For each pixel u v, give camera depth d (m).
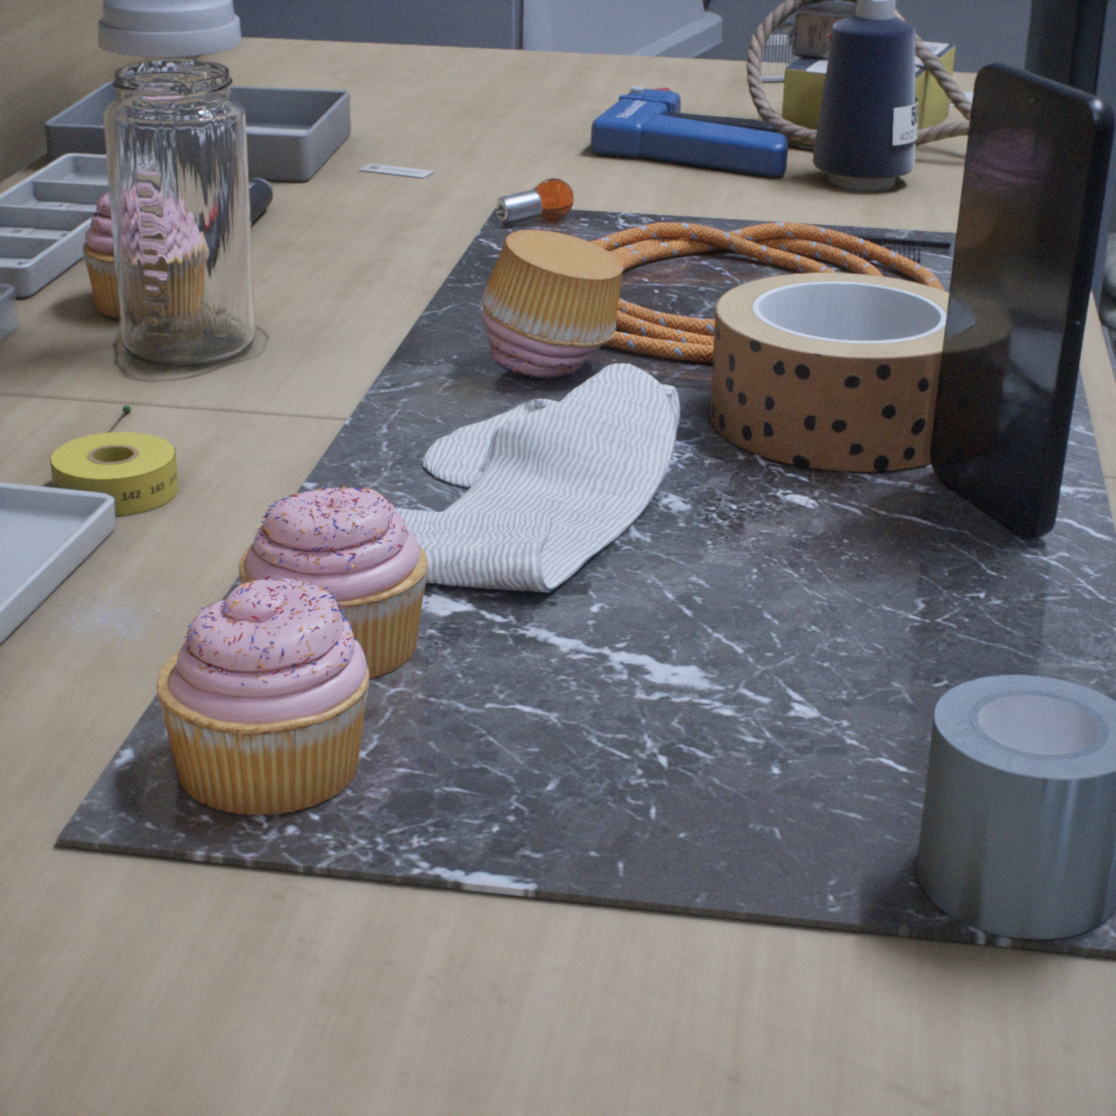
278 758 0.573
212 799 0.585
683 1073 0.489
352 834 0.575
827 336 0.894
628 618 0.700
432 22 1.900
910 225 1.161
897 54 1.191
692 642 0.685
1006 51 2.602
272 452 0.838
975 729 0.534
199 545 0.755
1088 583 0.731
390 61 1.549
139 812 0.584
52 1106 0.474
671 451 0.817
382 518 0.645
